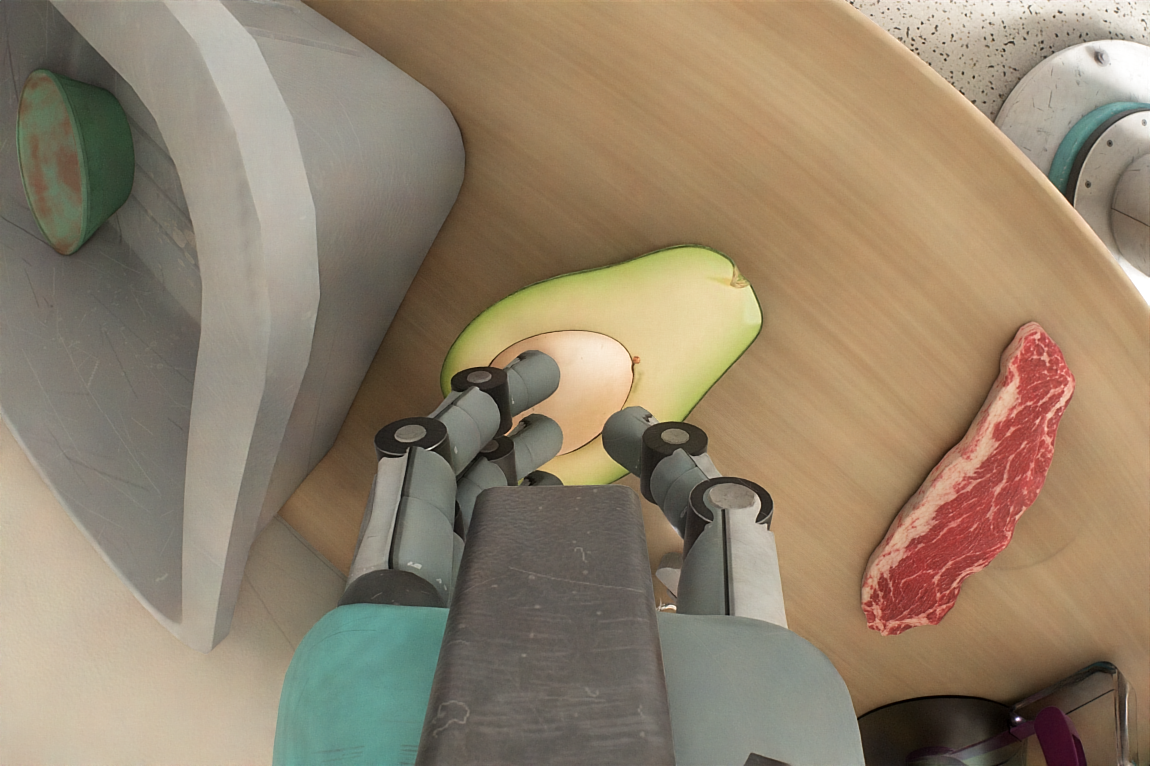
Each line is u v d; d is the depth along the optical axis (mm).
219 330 94
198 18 71
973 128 132
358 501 332
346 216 129
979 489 166
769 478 211
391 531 84
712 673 54
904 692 230
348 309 172
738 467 214
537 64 176
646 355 175
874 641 224
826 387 186
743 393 200
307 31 158
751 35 147
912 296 161
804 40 141
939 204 146
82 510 239
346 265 144
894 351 171
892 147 145
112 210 283
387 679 54
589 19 163
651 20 156
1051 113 578
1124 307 129
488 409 127
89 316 293
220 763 268
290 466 234
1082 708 189
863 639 226
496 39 177
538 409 176
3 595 249
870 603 205
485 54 181
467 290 229
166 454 278
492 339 190
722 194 173
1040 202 131
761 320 160
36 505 299
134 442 272
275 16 152
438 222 203
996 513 166
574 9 163
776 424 200
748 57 150
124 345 296
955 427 171
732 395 202
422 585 76
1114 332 134
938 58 653
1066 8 525
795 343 184
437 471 102
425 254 218
